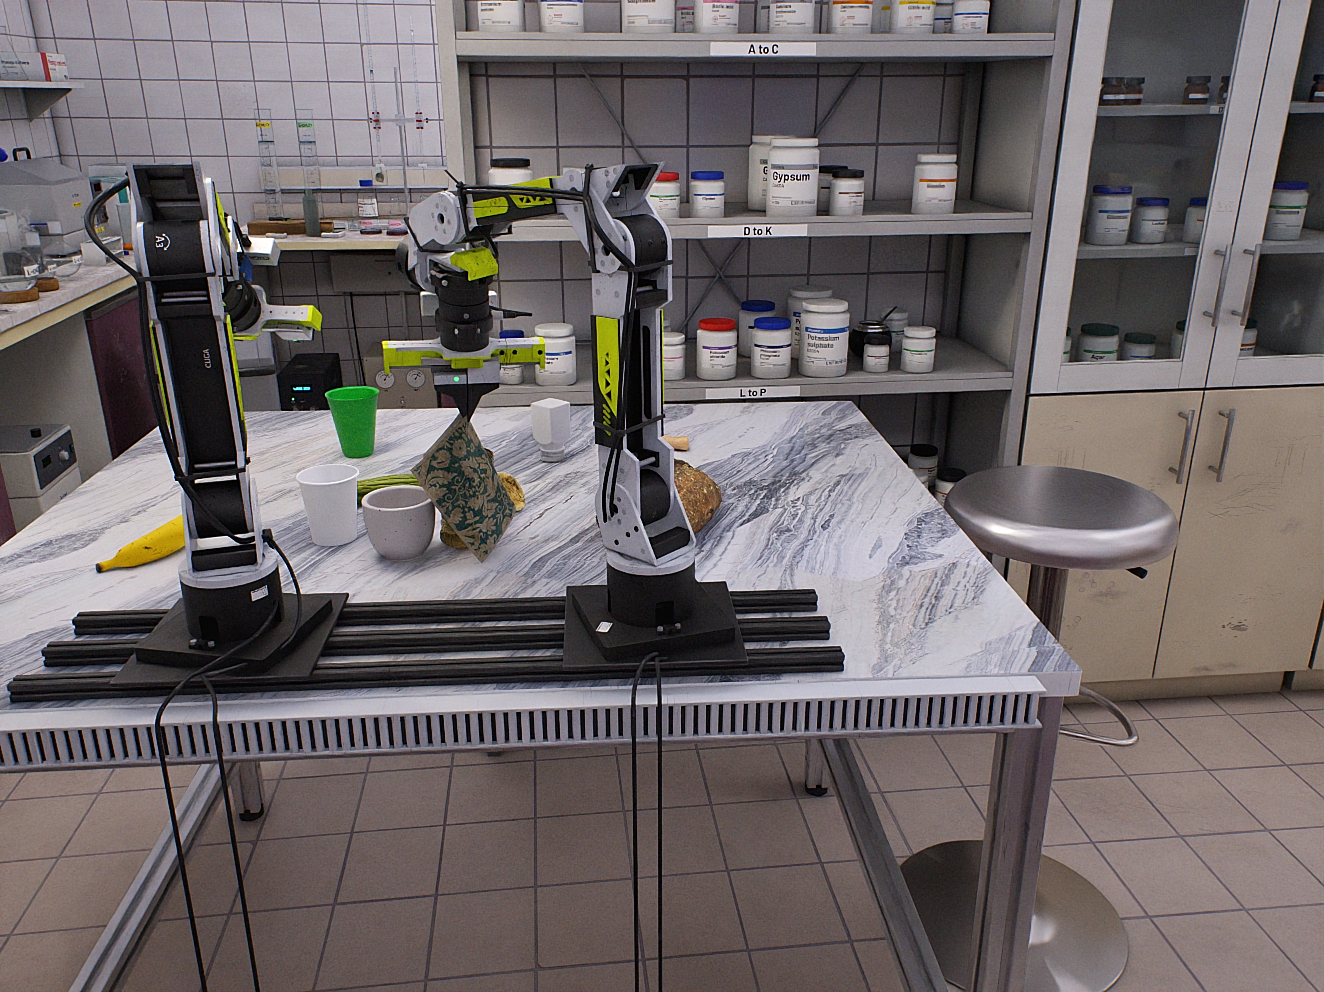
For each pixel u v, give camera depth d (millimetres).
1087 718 2622
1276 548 2524
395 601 1217
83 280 3213
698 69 2426
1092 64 2089
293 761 2455
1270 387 2385
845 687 1085
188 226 975
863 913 2001
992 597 1272
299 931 1963
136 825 2248
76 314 3262
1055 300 2247
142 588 1298
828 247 2602
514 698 1066
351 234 4274
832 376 2291
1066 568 1562
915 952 1628
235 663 1058
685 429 1906
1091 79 2099
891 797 2327
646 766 2432
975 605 1252
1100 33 2071
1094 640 2554
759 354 2273
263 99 4570
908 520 1500
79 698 1060
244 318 1326
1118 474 2407
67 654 1118
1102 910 2001
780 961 1892
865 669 1113
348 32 4519
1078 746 2510
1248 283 2244
